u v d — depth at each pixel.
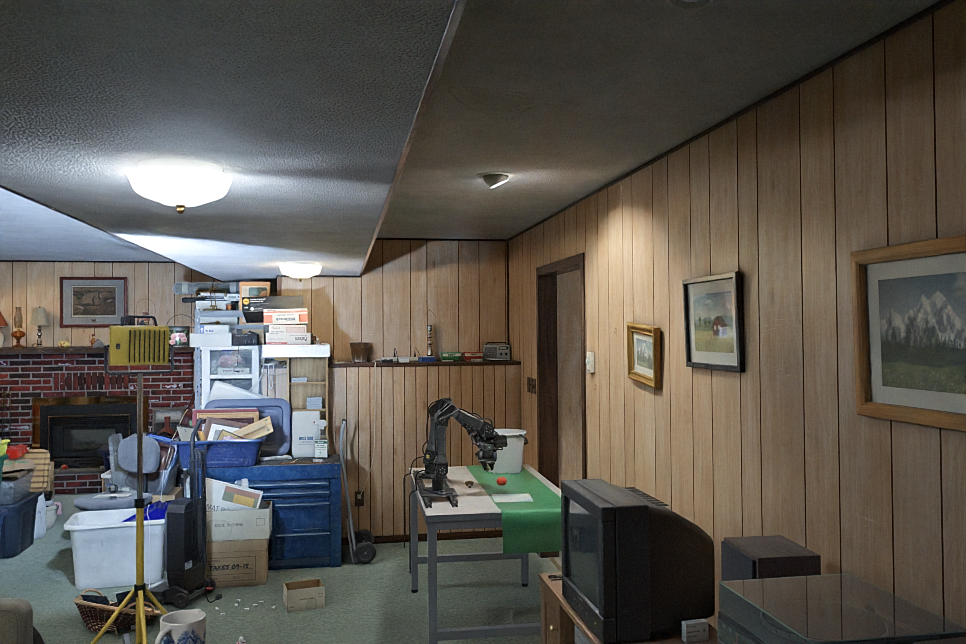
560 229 5.314
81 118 1.764
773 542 2.331
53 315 8.636
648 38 2.183
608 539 2.769
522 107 2.848
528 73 2.472
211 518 5.201
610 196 4.333
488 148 3.484
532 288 6.091
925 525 2.009
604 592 2.763
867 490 2.230
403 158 2.176
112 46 1.324
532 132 3.208
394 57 1.386
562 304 6.067
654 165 3.727
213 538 5.200
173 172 2.155
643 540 2.791
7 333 8.555
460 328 6.870
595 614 2.834
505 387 6.469
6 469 6.060
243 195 2.768
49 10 1.175
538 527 3.859
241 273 6.403
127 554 5.243
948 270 1.910
